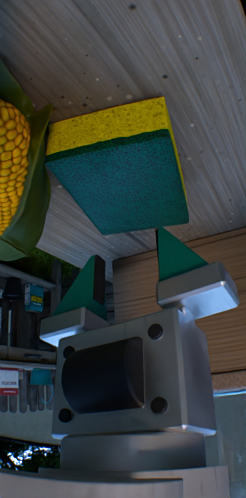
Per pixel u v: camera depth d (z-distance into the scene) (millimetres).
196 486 85
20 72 152
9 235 192
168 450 97
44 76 156
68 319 163
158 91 169
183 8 121
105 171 184
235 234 333
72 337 148
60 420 125
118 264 397
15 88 150
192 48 142
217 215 307
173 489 52
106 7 121
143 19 127
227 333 307
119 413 114
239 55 144
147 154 170
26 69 150
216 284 126
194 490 84
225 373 295
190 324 132
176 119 190
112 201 215
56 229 321
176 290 135
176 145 212
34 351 2025
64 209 286
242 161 229
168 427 101
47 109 148
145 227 250
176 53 145
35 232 213
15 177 156
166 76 159
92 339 141
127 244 362
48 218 299
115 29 132
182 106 179
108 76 158
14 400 2446
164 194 206
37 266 2561
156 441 98
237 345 298
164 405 105
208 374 132
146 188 201
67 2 117
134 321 133
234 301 135
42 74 154
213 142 209
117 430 111
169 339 119
